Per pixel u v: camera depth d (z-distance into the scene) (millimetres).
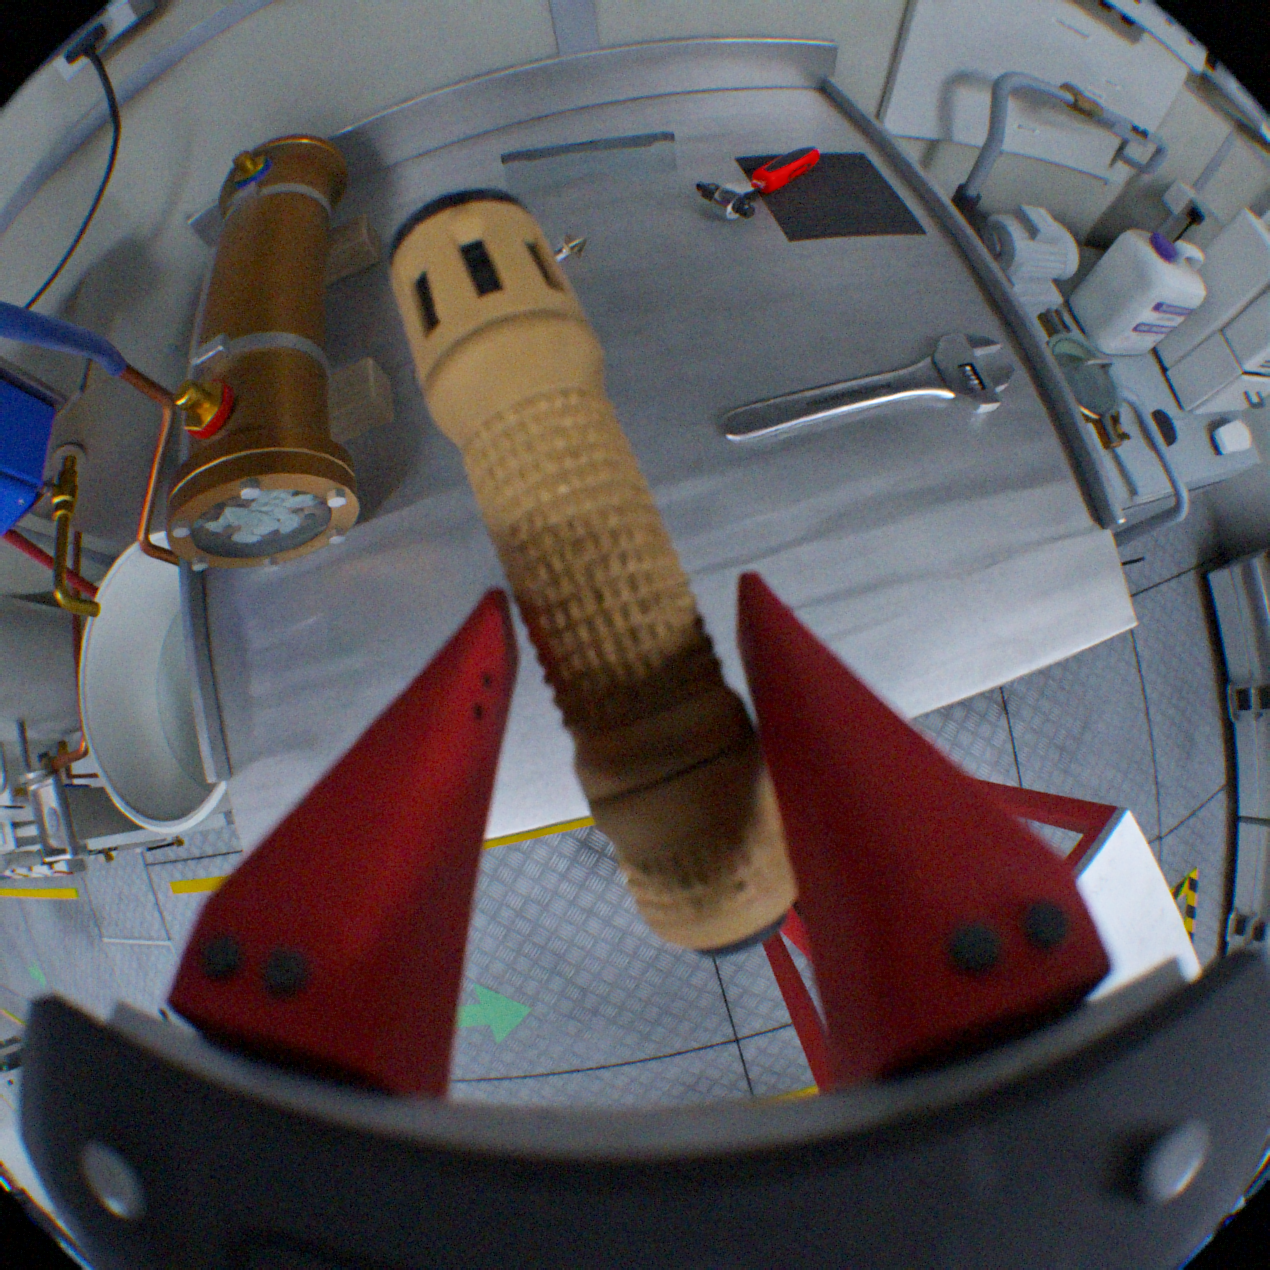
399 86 341
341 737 381
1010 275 646
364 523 395
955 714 1222
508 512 87
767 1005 1181
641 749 80
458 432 93
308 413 302
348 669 385
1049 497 367
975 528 369
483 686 79
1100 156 432
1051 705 1205
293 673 388
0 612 586
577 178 420
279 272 294
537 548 85
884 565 370
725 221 406
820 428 382
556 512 84
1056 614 359
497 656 88
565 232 413
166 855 1304
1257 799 935
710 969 1200
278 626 392
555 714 374
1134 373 672
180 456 393
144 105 177
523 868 1248
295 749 382
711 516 380
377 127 378
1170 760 1156
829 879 50
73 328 209
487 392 86
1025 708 1210
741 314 395
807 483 379
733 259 401
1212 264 392
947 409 379
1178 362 613
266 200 295
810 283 395
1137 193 502
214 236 413
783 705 69
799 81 415
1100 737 1185
